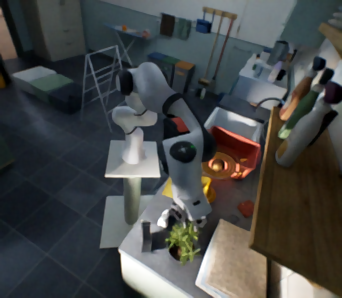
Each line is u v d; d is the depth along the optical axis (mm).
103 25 4479
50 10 3856
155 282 883
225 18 3352
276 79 2170
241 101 2196
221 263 716
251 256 752
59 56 4426
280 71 2155
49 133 2623
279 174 605
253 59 2707
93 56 4984
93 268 1555
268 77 2204
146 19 3965
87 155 2438
